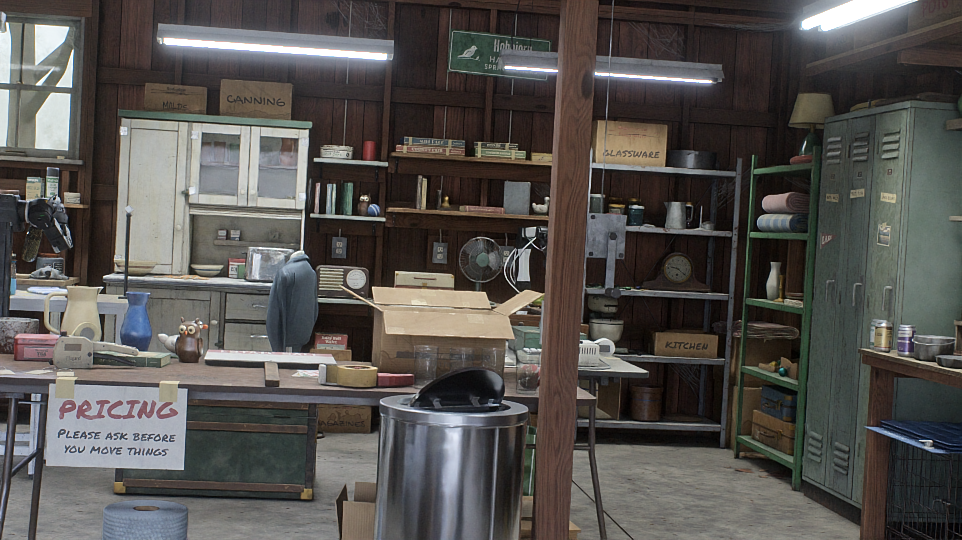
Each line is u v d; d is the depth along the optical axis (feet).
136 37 25.361
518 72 26.039
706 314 26.715
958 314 18.055
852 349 19.316
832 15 16.521
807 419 20.879
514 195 25.653
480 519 10.544
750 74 26.971
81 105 24.989
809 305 21.236
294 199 24.808
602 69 23.231
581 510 18.919
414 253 26.221
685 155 25.335
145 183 24.186
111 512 12.836
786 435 22.370
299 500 18.556
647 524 18.229
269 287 23.484
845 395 19.481
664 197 26.831
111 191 25.264
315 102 25.853
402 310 13.878
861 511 17.750
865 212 19.105
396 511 10.640
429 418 10.478
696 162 25.306
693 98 26.833
